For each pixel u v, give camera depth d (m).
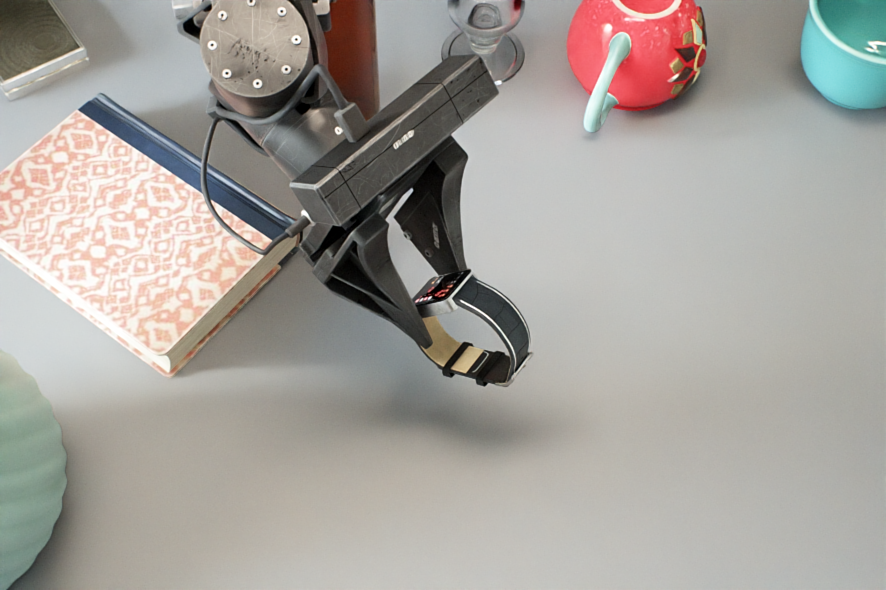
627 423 0.797
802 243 0.879
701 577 0.740
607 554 0.748
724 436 0.793
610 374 0.817
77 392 0.805
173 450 0.783
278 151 0.665
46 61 0.942
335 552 0.746
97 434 0.789
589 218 0.889
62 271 0.818
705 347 0.830
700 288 0.856
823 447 0.789
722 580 0.739
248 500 0.765
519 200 0.898
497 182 0.907
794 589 0.737
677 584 0.738
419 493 0.768
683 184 0.908
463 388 0.810
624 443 0.789
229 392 0.807
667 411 0.802
